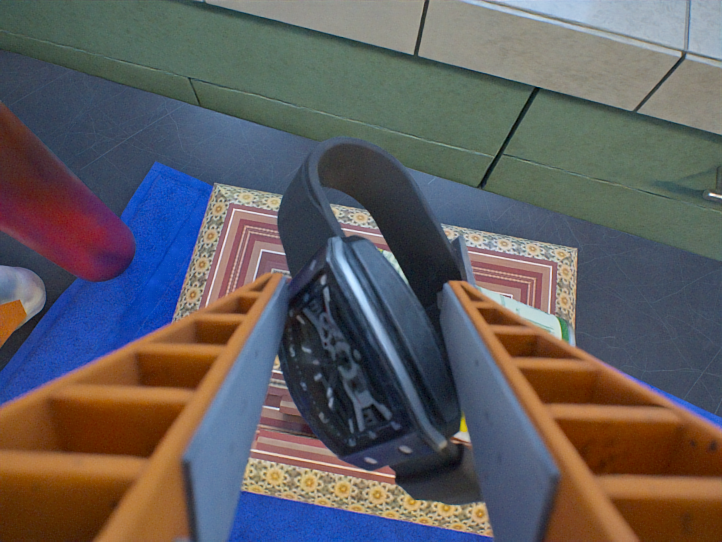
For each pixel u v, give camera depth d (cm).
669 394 35.8
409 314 9.3
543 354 8.2
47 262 37.1
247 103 62.6
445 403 9.1
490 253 30.5
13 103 41.3
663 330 37.8
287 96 59.0
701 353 37.3
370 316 9.1
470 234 31.2
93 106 41.6
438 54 42.3
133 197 38.7
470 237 31.0
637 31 36.4
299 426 26.7
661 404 6.1
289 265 12.6
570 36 37.1
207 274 29.1
